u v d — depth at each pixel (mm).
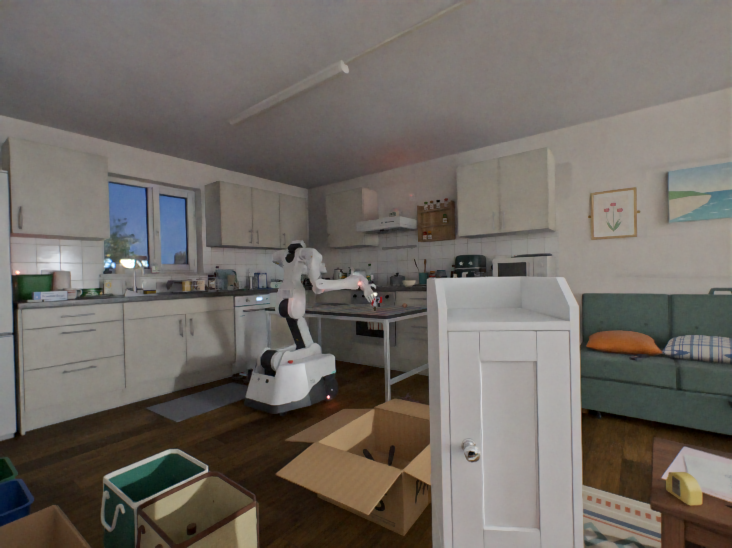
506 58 2176
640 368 2296
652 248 2895
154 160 3633
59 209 2783
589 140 3141
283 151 3695
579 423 619
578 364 618
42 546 1156
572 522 622
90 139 3211
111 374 2839
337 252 4988
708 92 2668
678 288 2804
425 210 4041
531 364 632
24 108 2664
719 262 2661
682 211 2742
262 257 4652
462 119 3025
